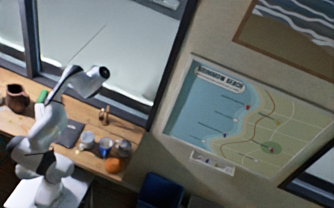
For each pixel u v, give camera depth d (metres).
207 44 1.488
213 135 1.909
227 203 2.425
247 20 1.322
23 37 1.837
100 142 1.827
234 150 1.946
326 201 2.064
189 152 2.122
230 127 1.815
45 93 2.000
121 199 2.649
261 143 1.827
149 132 2.106
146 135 2.140
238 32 1.373
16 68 2.110
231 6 1.322
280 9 1.246
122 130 2.029
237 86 1.592
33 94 2.028
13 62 2.140
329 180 2.265
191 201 2.467
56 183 1.661
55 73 2.239
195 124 1.891
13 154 1.213
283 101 1.568
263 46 1.382
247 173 2.084
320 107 1.520
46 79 2.117
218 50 1.492
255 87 1.562
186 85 1.695
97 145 1.896
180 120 1.908
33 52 1.954
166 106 1.876
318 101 1.517
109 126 2.021
